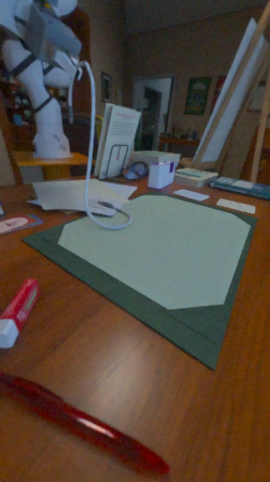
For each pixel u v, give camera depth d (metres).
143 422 0.123
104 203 0.442
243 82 0.981
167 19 3.514
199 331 0.180
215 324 0.188
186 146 4.422
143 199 0.522
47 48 0.324
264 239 0.373
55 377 0.141
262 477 0.107
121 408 0.129
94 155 1.397
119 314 0.194
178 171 0.829
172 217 0.425
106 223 0.370
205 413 0.130
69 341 0.166
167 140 4.051
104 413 0.126
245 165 3.476
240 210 0.518
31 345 0.160
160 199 0.534
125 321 0.187
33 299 0.192
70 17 2.410
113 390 0.137
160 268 0.260
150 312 0.196
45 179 0.897
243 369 0.157
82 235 0.322
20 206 0.418
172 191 0.634
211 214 0.462
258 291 0.241
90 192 0.533
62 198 0.470
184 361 0.159
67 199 0.467
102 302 0.206
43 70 0.695
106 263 0.260
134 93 4.688
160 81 5.460
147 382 0.143
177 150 4.584
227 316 0.199
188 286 0.233
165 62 4.022
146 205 0.481
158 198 0.541
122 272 0.246
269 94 0.919
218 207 0.516
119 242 0.312
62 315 0.188
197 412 0.130
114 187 0.602
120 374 0.146
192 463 0.109
